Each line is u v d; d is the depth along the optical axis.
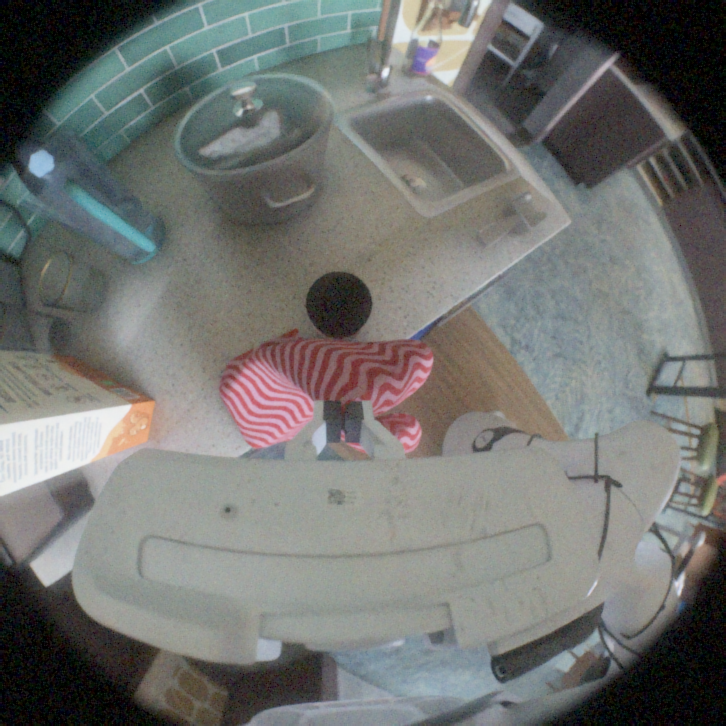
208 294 0.319
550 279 1.370
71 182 0.124
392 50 0.361
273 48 0.293
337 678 1.023
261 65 0.321
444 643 0.060
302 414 0.329
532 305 1.349
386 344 0.253
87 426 0.185
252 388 0.283
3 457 0.085
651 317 1.493
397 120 0.408
